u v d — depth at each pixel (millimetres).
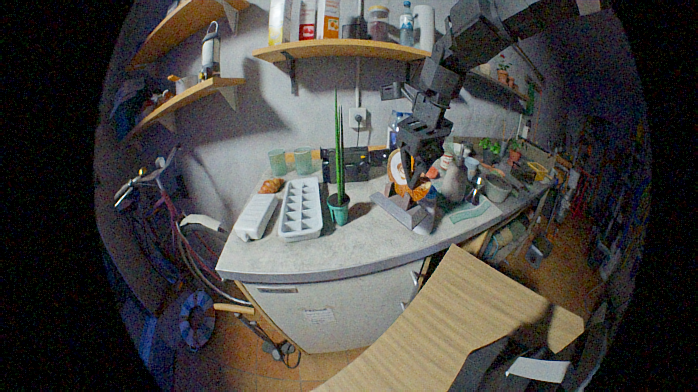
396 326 202
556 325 92
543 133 1524
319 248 355
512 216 660
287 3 393
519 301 184
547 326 106
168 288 437
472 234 425
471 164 714
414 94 255
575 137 1791
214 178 680
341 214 404
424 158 238
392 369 143
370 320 525
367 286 409
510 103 1062
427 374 131
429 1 644
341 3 570
